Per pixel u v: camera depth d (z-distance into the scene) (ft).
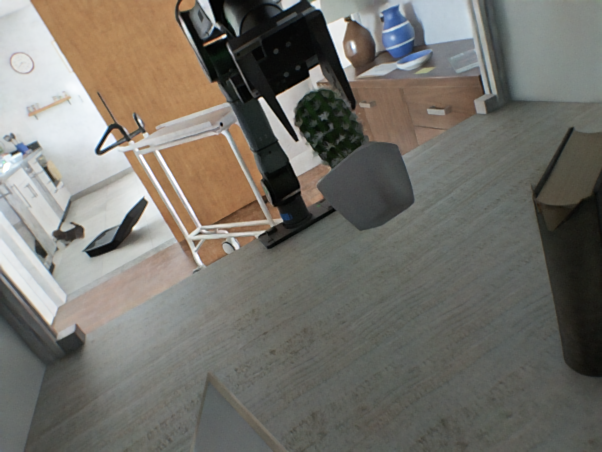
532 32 3.272
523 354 1.611
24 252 10.604
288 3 11.075
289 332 2.252
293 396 1.871
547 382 1.484
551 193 1.250
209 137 11.282
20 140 21.501
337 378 1.861
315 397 1.819
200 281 3.147
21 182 16.109
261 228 10.439
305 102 1.505
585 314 1.328
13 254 10.491
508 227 2.288
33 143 21.691
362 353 1.927
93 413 2.316
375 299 2.209
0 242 10.185
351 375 1.845
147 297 9.647
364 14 8.132
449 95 5.113
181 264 10.467
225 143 11.473
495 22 3.508
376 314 2.110
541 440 1.335
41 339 2.932
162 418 2.074
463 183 2.870
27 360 2.776
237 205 12.039
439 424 1.505
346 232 2.922
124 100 10.339
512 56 3.537
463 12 6.075
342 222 3.068
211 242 10.908
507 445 1.361
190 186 11.432
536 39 3.272
